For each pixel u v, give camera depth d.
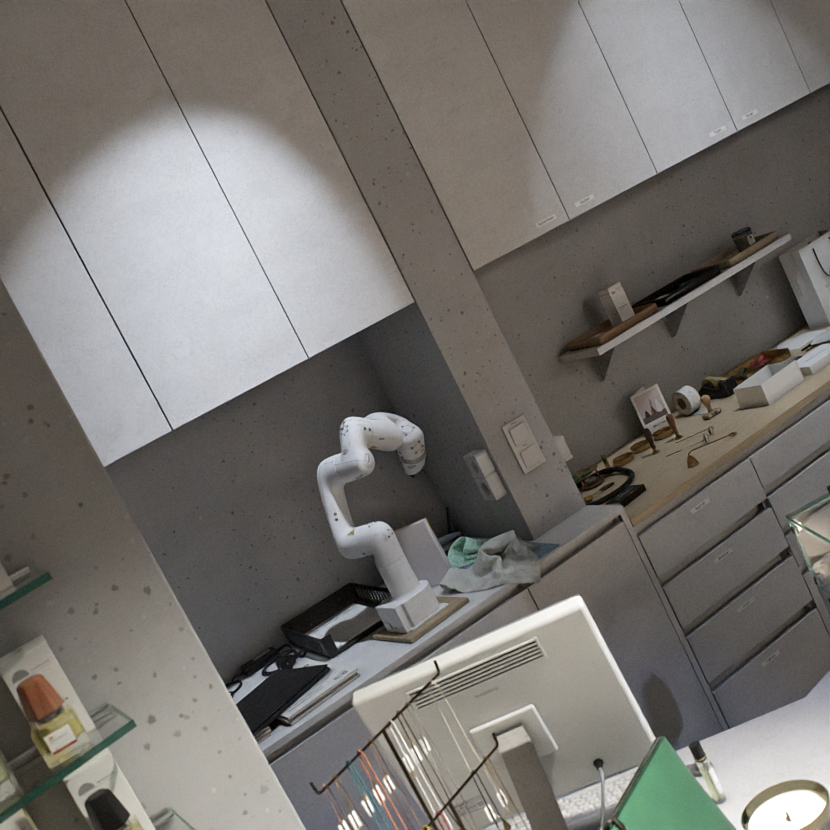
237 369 2.913
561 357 3.863
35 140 2.736
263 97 2.993
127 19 2.850
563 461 3.309
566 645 1.580
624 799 1.478
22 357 1.452
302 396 3.482
